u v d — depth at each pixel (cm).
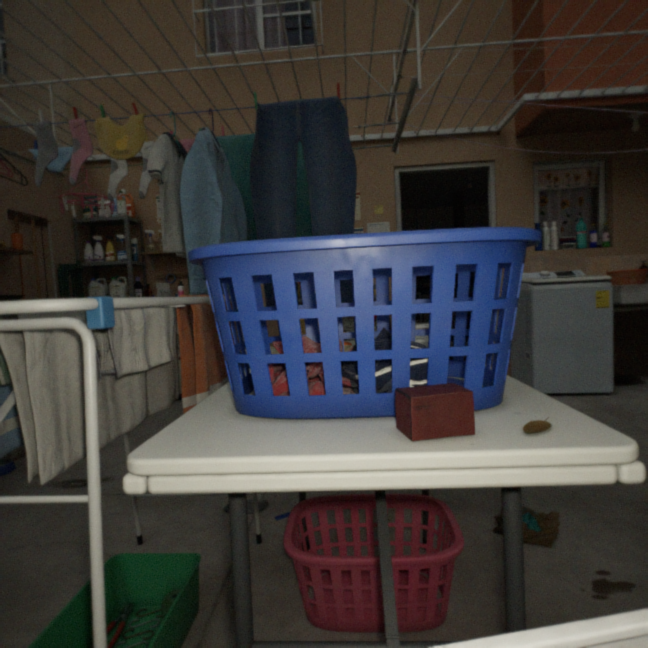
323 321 54.6
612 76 333.8
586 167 406.1
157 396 109.0
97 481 57.2
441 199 721.1
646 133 393.4
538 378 344.9
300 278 85.0
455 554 108.1
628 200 398.4
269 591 131.5
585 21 332.3
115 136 194.7
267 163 193.4
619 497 177.8
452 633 111.7
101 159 422.3
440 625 114.6
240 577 57.6
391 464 44.1
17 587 138.7
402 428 49.9
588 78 335.0
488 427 50.9
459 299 80.1
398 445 46.4
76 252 402.8
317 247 51.1
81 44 419.5
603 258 402.6
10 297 273.4
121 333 71.1
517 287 56.1
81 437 77.2
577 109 341.5
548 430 48.8
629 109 349.9
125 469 235.8
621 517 162.6
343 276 84.7
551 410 56.5
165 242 183.3
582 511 168.5
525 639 15.1
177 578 126.0
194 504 191.0
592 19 331.8
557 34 334.2
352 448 46.2
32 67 424.0
